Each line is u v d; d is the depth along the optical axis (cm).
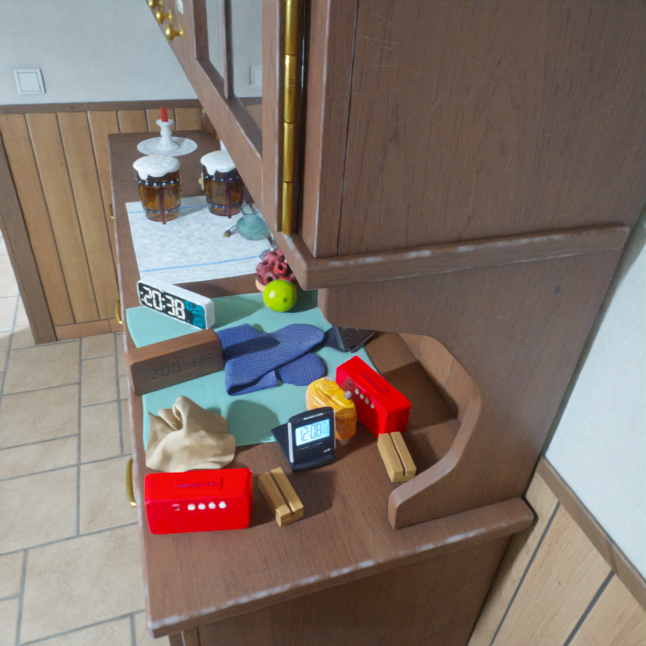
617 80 44.8
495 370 61.3
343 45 36.5
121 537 169.0
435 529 74.5
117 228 137.0
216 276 121.4
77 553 164.1
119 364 231.4
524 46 40.6
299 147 44.1
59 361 230.9
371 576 77.0
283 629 77.6
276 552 70.5
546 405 68.4
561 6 39.7
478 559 84.6
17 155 195.2
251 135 53.8
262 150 50.7
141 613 151.4
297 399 92.6
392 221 45.7
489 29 39.0
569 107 44.8
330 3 34.8
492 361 60.2
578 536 70.7
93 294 234.5
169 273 121.2
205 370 95.2
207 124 195.4
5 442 195.5
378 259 46.3
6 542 165.7
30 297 225.3
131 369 87.4
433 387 97.0
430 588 85.1
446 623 94.8
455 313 54.2
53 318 234.9
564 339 62.0
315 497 77.5
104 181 209.7
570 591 73.7
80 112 193.9
